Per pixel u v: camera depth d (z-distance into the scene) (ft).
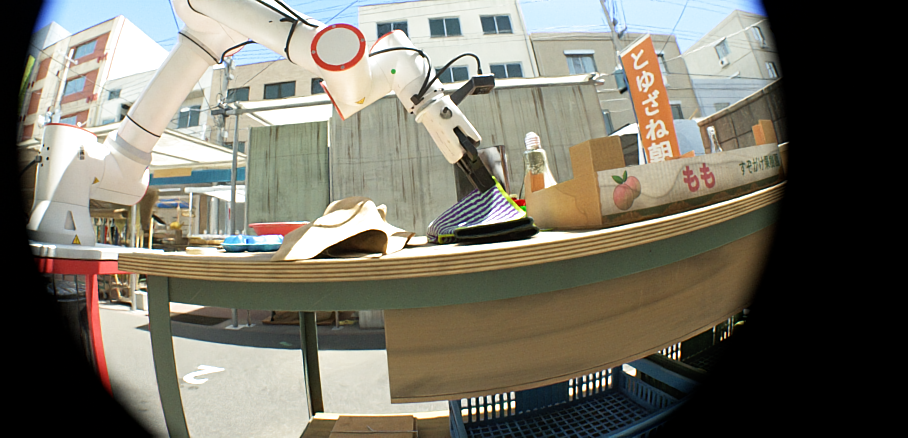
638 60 8.556
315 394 2.764
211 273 1.073
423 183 8.736
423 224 8.438
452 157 1.819
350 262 1.073
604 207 1.186
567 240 1.058
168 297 1.142
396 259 1.070
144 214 9.946
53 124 1.294
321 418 2.544
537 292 1.115
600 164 1.235
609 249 1.038
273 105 9.625
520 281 1.130
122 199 1.840
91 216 8.866
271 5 1.468
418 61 1.832
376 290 1.146
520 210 1.616
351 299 1.140
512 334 1.123
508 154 8.815
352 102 1.767
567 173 8.580
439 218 1.790
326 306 1.135
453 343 1.126
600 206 1.188
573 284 1.114
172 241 14.981
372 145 9.033
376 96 1.861
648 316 1.093
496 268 1.049
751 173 1.150
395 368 1.107
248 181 9.436
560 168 8.652
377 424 2.227
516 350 1.104
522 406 2.256
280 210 9.160
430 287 1.142
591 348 1.081
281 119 11.590
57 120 41.281
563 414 2.163
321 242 1.218
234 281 1.168
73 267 1.034
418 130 9.129
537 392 2.285
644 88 8.438
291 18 1.470
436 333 1.140
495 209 1.699
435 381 1.086
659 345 1.051
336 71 1.409
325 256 1.224
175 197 46.006
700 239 1.114
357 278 1.057
